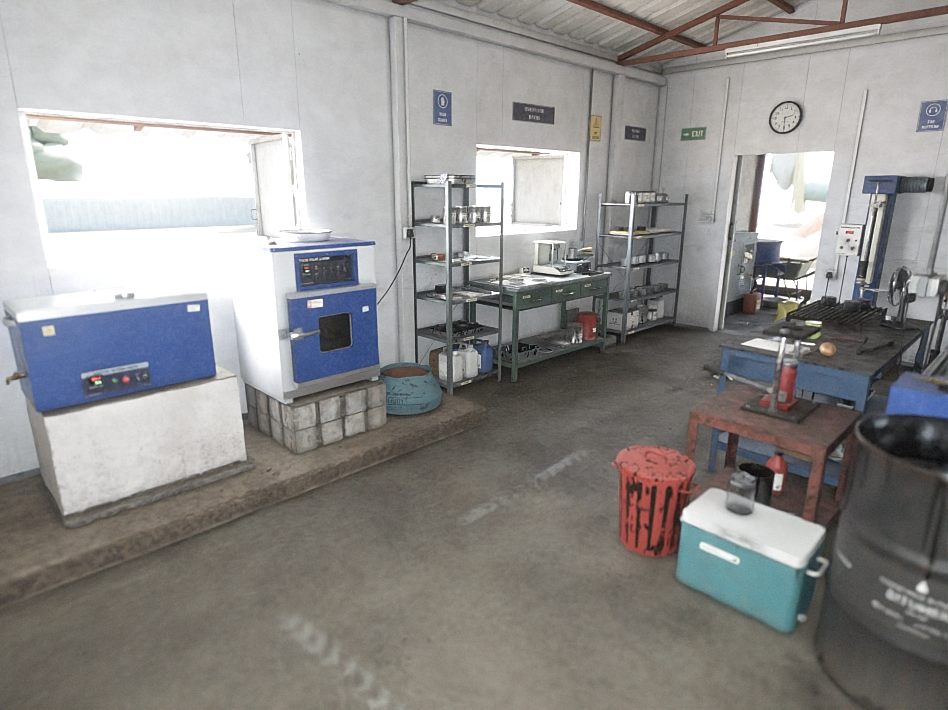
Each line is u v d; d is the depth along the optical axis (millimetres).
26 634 2229
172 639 2207
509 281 5216
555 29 5464
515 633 2246
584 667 2087
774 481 3007
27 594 2433
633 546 2747
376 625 2283
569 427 4198
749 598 2320
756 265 8369
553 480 3431
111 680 2022
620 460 2745
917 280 2984
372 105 4291
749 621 2314
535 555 2726
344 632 2246
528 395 4848
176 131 4232
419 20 4341
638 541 2721
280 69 3768
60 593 2455
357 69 4150
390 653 2146
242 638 2214
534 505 3158
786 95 6038
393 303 4779
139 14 3176
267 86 3731
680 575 2530
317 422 3582
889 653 1835
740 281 8057
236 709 1912
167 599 2422
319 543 2810
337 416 3664
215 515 2949
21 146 2933
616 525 2973
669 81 6878
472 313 5374
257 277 3385
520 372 5459
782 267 8570
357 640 2207
